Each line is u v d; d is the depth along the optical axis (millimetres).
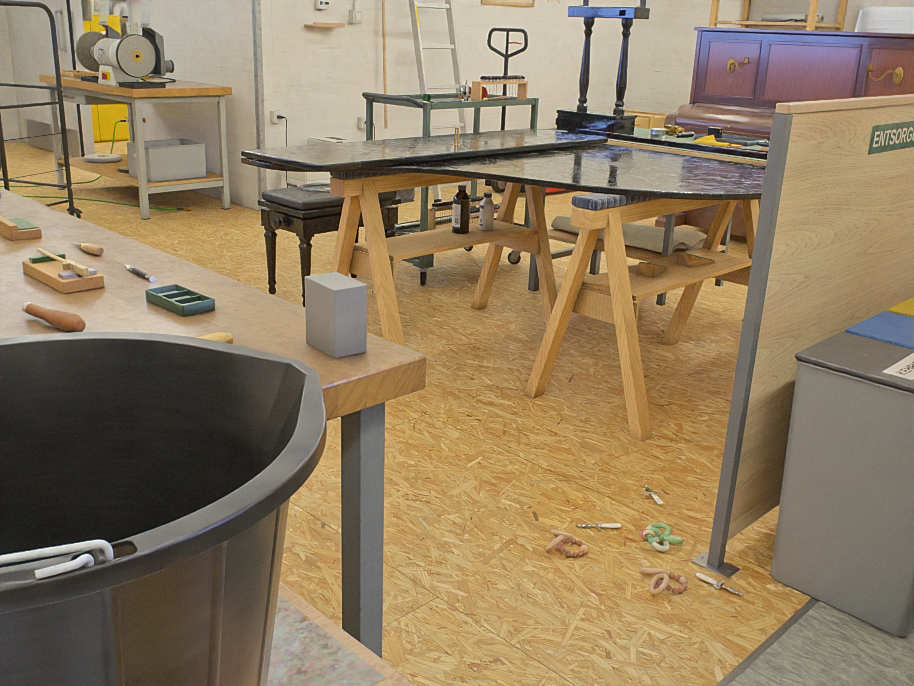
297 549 2212
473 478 2592
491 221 3688
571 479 2608
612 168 3177
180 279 1364
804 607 2060
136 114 5478
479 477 2599
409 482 2556
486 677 1802
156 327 1151
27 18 7981
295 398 593
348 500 1137
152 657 433
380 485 1137
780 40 5158
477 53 7093
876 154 2239
